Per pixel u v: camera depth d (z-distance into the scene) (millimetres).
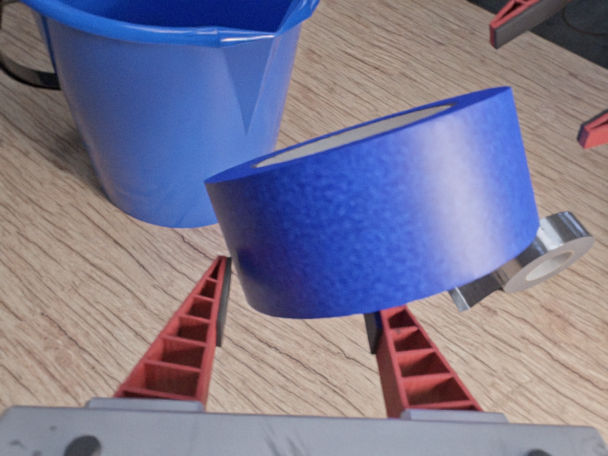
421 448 93
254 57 382
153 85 386
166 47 357
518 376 517
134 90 391
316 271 147
